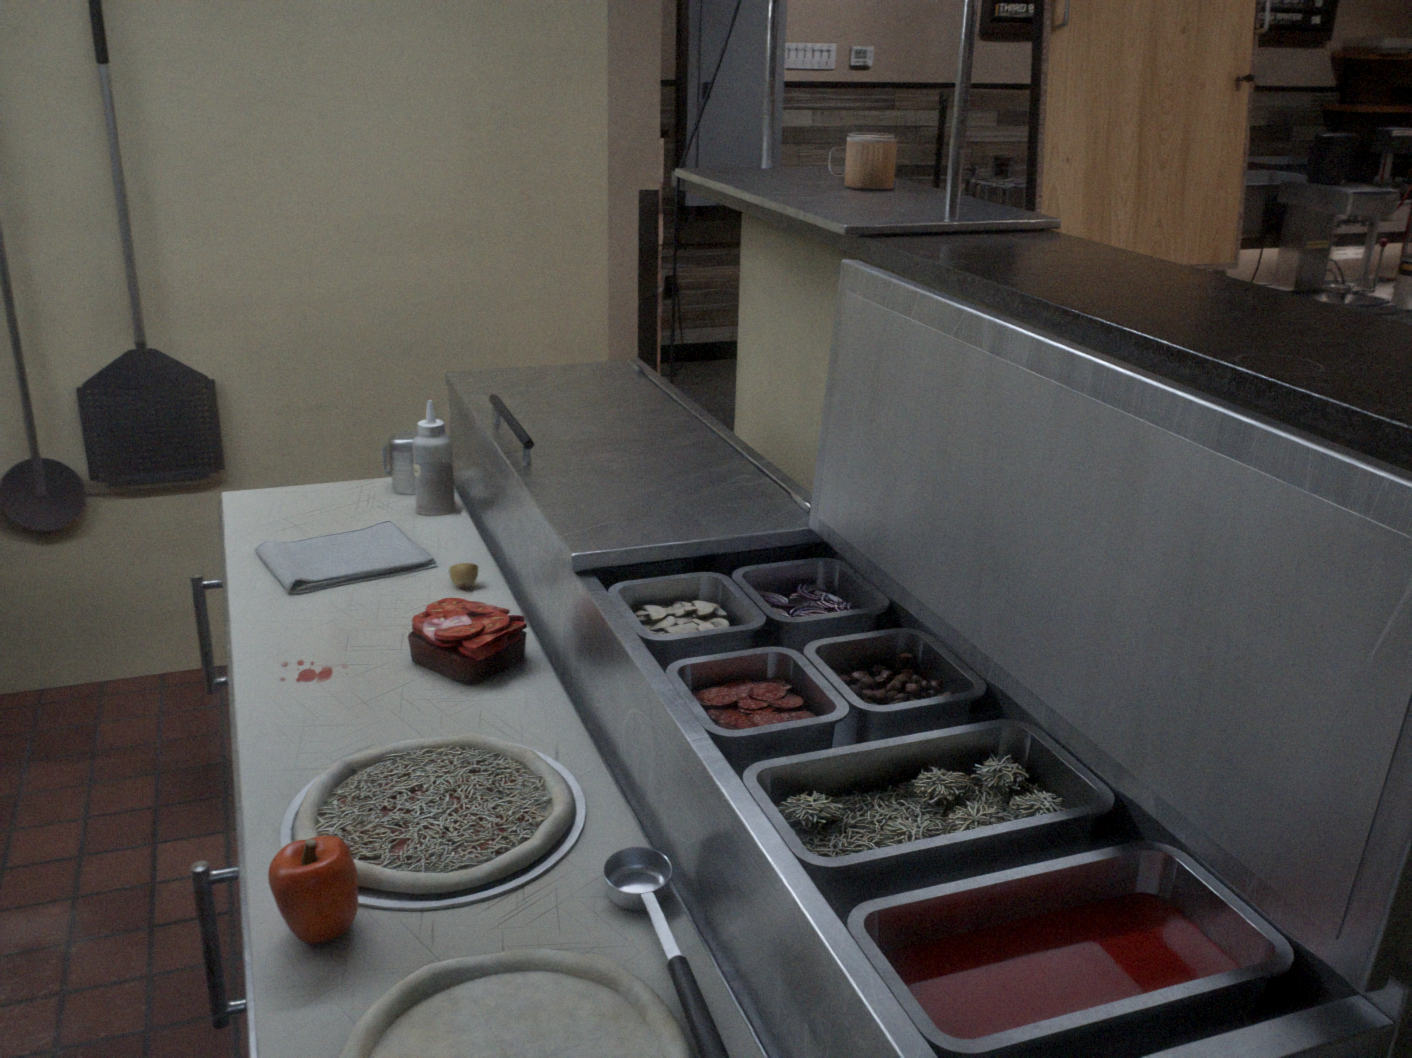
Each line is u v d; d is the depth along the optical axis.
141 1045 2.348
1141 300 1.504
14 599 3.449
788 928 1.072
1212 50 3.744
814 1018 1.038
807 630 1.572
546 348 3.714
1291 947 1.028
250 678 1.728
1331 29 7.769
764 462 1.994
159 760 3.234
